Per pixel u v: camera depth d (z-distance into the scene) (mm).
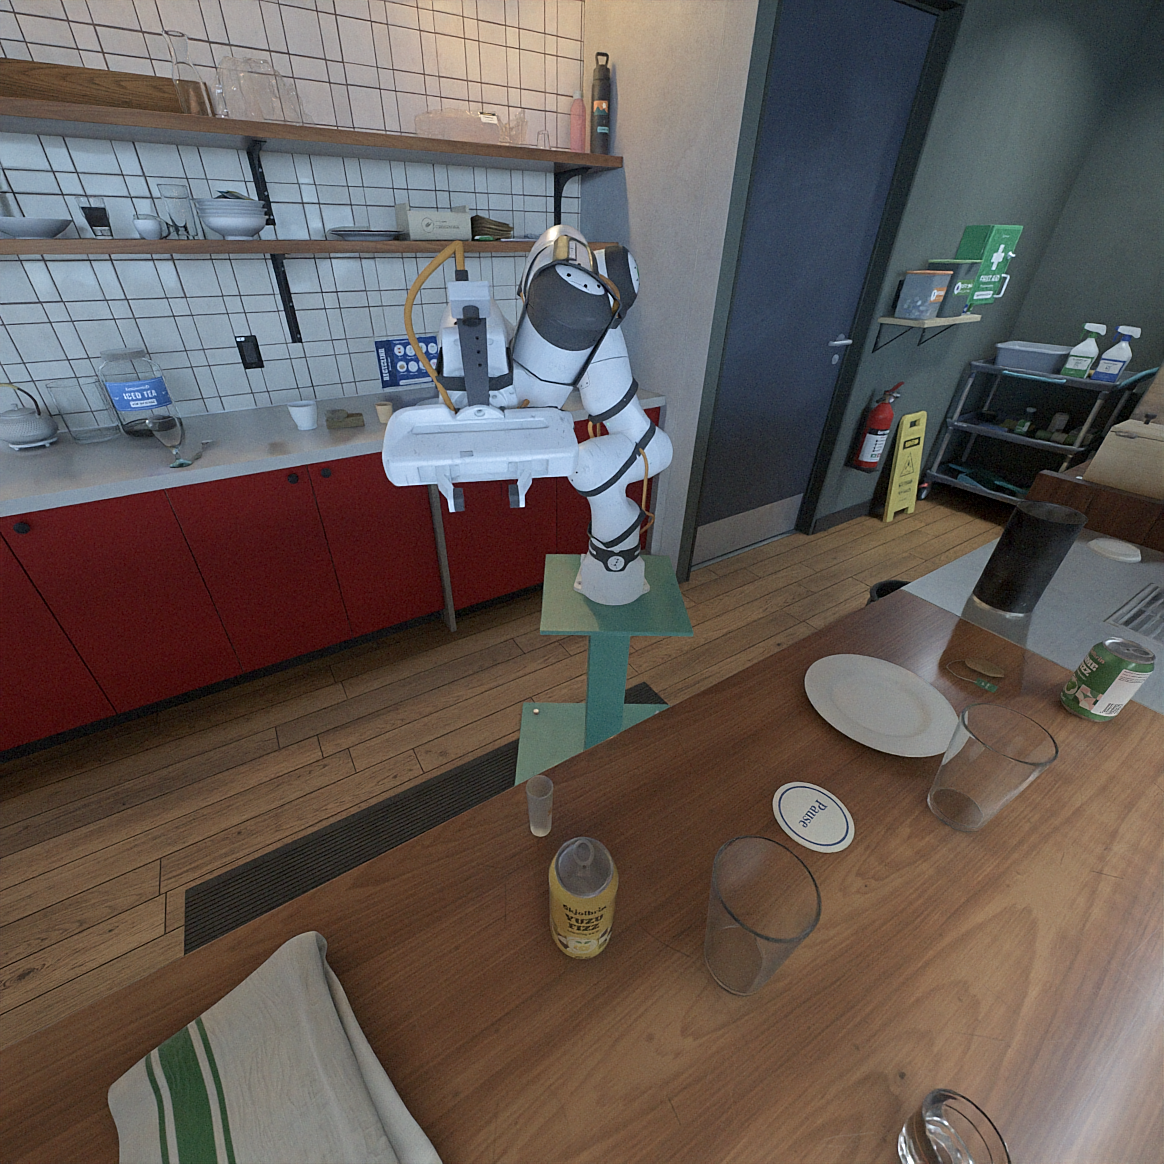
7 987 1166
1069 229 2821
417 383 2330
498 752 1701
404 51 1798
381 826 1484
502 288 2335
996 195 2453
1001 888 581
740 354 2171
